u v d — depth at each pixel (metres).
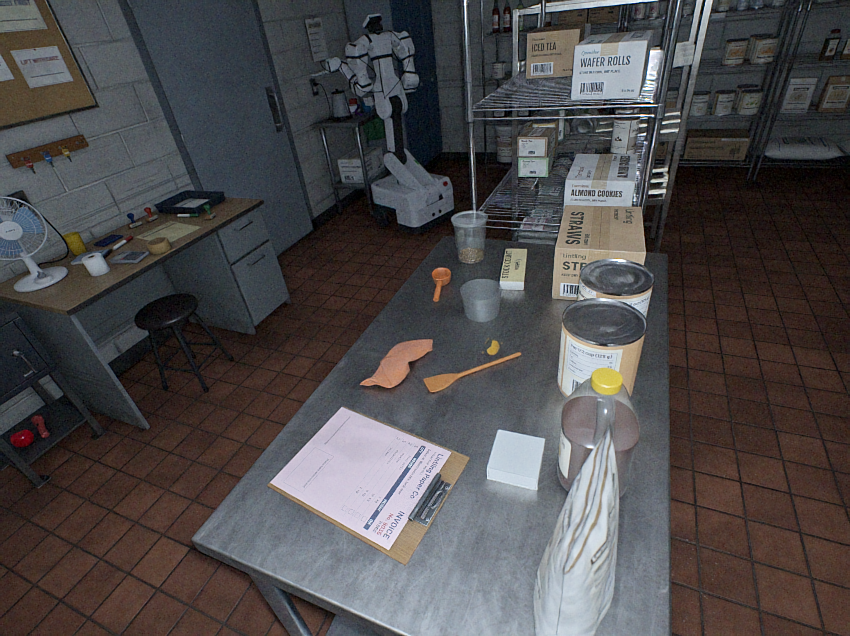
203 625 1.511
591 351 0.849
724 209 3.666
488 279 1.403
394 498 0.806
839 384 2.068
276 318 3.024
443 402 0.994
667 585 0.652
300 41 3.683
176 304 2.357
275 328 2.927
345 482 0.845
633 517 0.739
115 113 2.469
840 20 3.629
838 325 2.393
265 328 2.939
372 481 0.840
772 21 3.782
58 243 2.310
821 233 3.193
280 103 3.573
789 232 3.251
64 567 1.731
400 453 0.886
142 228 2.510
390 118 3.612
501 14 4.498
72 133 2.296
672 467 1.811
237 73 3.159
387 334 1.222
